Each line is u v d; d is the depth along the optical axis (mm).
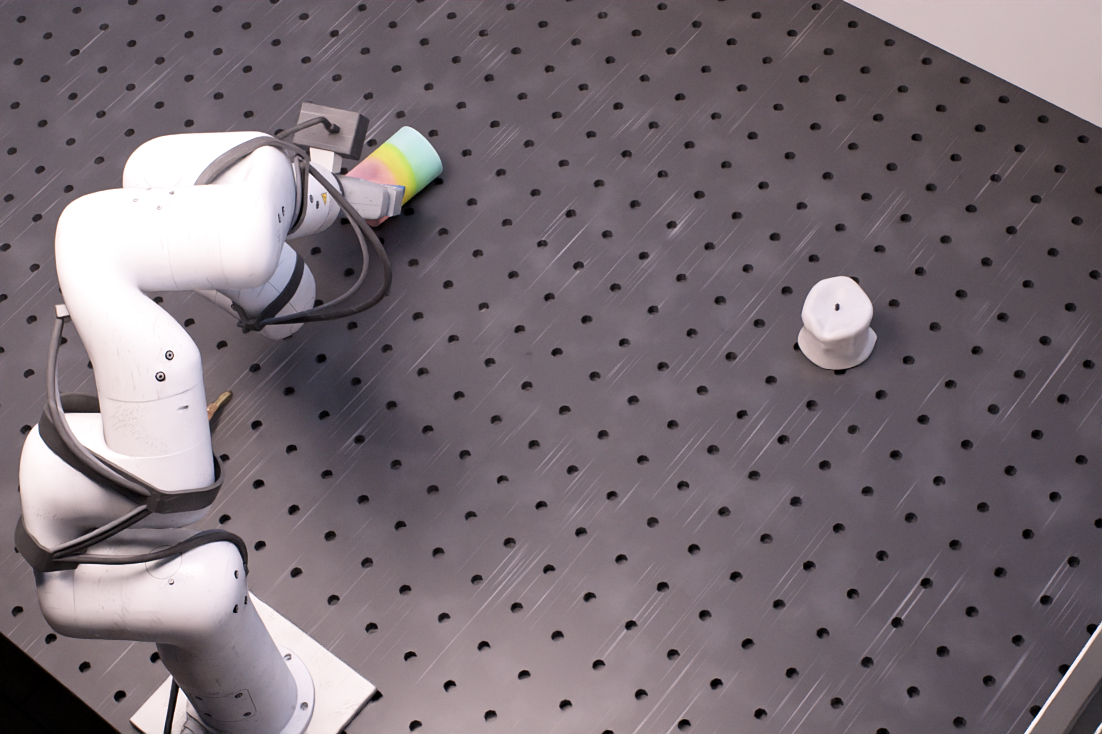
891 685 1738
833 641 1768
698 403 1926
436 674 1794
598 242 2050
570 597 1823
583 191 2090
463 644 1808
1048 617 1757
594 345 1978
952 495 1837
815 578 1805
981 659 1742
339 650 1818
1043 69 2054
